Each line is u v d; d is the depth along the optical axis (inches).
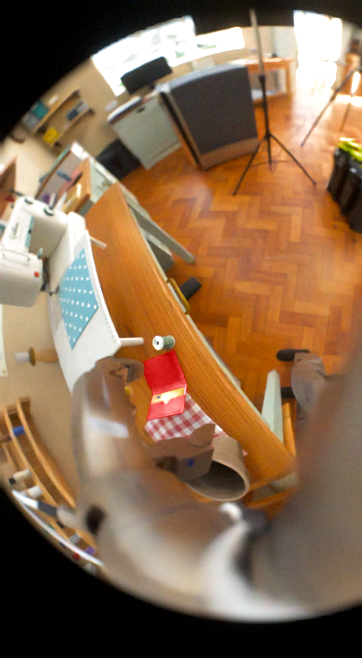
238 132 35.67
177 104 20.15
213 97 21.42
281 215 43.16
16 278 4.87
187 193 47.16
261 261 42.70
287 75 29.46
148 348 12.74
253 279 42.56
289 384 39.81
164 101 17.43
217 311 42.88
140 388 12.60
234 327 42.15
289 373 40.02
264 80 13.22
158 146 44.76
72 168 16.31
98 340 9.92
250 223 43.84
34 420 6.51
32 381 8.75
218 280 43.46
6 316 7.14
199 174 47.52
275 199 43.74
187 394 11.99
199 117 26.65
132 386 12.70
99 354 9.83
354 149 25.09
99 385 2.89
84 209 15.68
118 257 13.90
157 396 11.90
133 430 2.58
